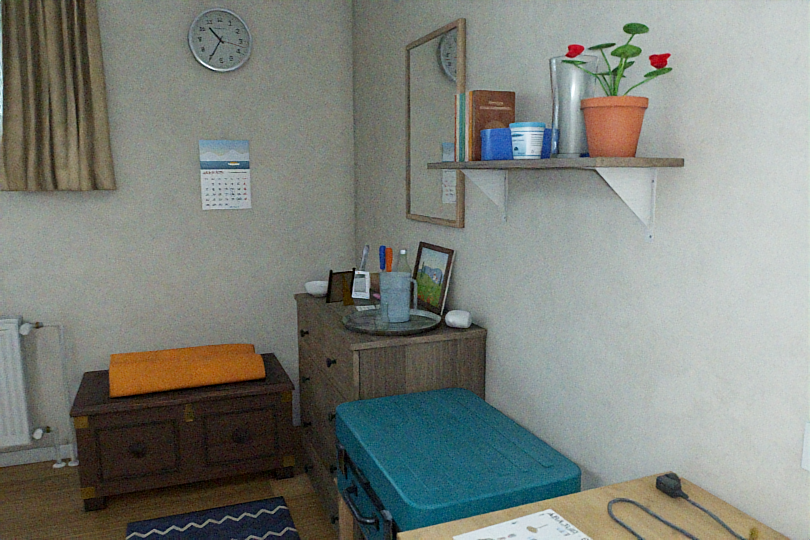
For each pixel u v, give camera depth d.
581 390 1.620
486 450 1.525
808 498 1.040
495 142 1.565
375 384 1.962
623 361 1.462
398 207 2.783
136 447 2.578
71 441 2.957
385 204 2.940
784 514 1.084
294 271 3.334
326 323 2.176
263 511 2.552
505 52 1.868
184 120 3.033
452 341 2.039
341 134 3.323
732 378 1.176
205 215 3.131
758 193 1.101
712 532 1.082
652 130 1.333
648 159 1.219
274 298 3.315
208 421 2.678
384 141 2.902
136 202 3.006
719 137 1.172
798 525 1.059
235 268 3.220
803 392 1.041
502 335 1.987
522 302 1.865
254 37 3.097
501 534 1.087
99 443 2.525
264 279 3.282
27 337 2.913
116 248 3.002
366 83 3.096
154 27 2.928
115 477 2.569
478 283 2.119
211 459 2.705
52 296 2.928
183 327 3.166
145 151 2.989
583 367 1.607
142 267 3.057
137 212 3.014
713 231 1.199
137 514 2.539
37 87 2.736
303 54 3.194
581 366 1.614
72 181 2.752
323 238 3.366
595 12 1.479
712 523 1.111
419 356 2.004
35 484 2.776
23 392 2.817
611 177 1.301
